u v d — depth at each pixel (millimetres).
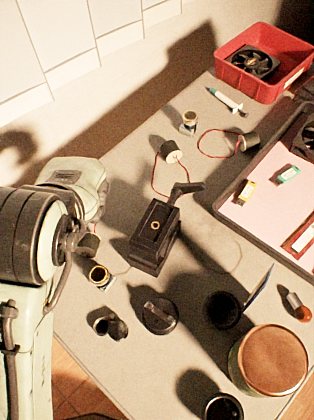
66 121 752
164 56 879
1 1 414
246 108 679
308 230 528
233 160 616
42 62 541
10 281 260
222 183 593
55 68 559
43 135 725
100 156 927
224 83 718
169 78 956
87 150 869
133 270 521
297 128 637
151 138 652
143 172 613
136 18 612
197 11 866
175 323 458
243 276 508
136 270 521
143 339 471
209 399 401
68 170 403
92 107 788
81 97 743
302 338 461
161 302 470
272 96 655
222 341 465
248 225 541
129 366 454
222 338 467
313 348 453
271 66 710
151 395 435
